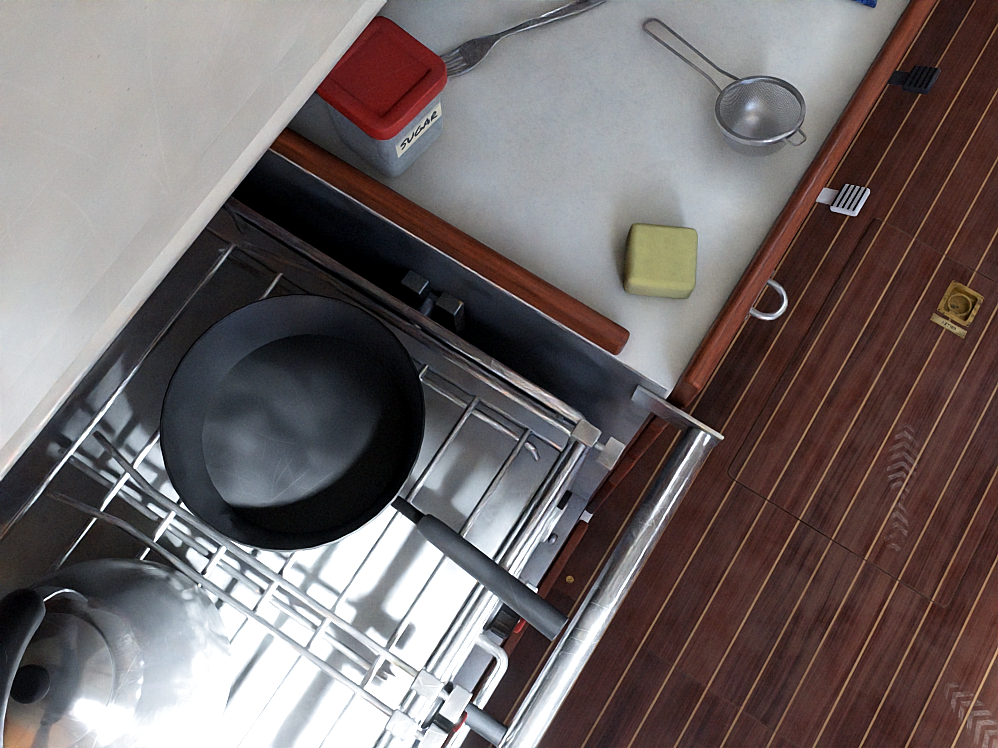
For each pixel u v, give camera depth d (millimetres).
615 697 1496
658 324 726
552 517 977
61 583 608
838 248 1723
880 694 1498
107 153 240
